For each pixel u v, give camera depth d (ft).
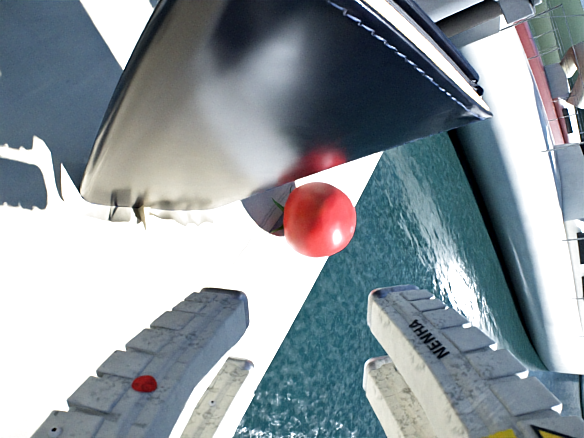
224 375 0.352
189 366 0.232
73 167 0.530
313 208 0.750
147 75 0.204
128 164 0.365
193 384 0.236
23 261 0.471
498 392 0.176
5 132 0.463
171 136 0.294
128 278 0.607
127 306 0.597
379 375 0.350
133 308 0.605
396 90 0.230
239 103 0.242
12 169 0.470
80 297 0.536
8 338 0.432
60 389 0.477
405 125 0.302
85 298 0.543
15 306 0.450
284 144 0.336
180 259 0.691
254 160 0.383
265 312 0.858
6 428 0.404
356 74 0.208
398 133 0.325
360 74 0.208
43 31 0.512
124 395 0.186
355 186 1.301
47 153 0.519
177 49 0.176
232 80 0.208
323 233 0.749
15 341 0.439
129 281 0.608
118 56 0.630
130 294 0.605
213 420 0.285
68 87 0.551
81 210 0.546
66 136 0.547
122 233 0.610
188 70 0.195
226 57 0.183
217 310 0.318
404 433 0.262
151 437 0.164
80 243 0.550
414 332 0.268
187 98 0.228
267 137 0.314
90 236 0.565
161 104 0.235
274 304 0.885
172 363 0.231
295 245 0.795
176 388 0.206
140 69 0.202
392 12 0.172
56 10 0.530
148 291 0.632
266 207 0.873
